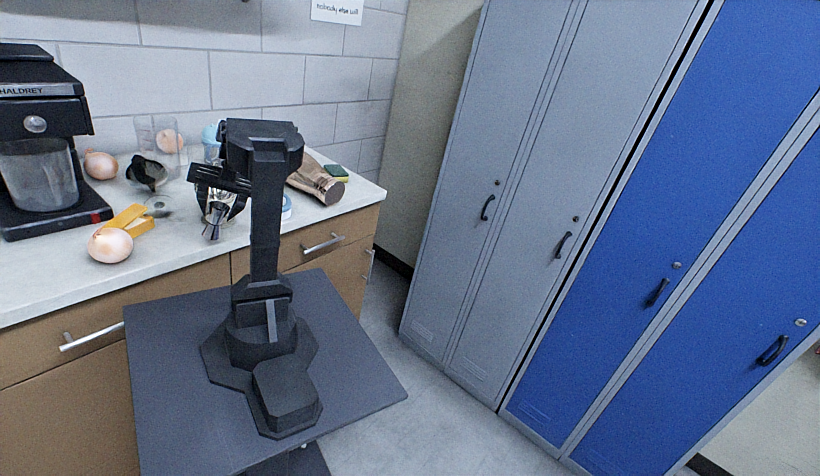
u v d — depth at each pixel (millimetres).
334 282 1496
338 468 1468
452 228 1621
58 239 882
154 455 583
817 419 1430
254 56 1463
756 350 1099
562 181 1285
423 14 1892
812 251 963
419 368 1940
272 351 710
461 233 1601
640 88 1076
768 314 1056
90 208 938
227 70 1412
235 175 855
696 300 1152
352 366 790
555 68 1192
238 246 1035
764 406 1520
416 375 1901
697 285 1139
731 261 1071
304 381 676
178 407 650
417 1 1890
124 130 1254
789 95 905
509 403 1726
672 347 1234
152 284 917
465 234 1590
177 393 670
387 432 1626
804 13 852
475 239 1567
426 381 1883
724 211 1046
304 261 1301
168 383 681
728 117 982
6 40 969
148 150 1119
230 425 643
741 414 1579
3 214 858
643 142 1111
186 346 751
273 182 538
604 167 1194
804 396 1432
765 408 1521
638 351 1305
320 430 666
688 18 971
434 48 1912
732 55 943
